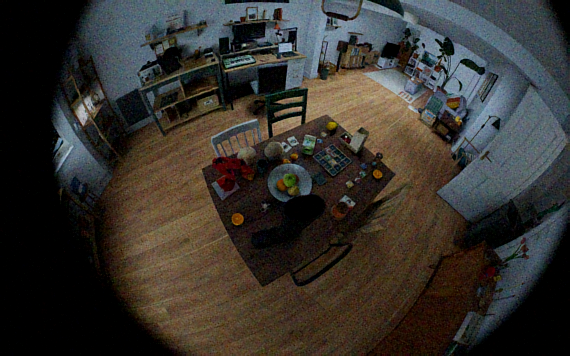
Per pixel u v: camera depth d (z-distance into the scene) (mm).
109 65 777
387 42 5060
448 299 462
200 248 990
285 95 1387
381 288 985
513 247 407
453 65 4227
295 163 1103
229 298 727
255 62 2221
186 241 979
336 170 1105
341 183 1046
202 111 2155
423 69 5306
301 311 783
